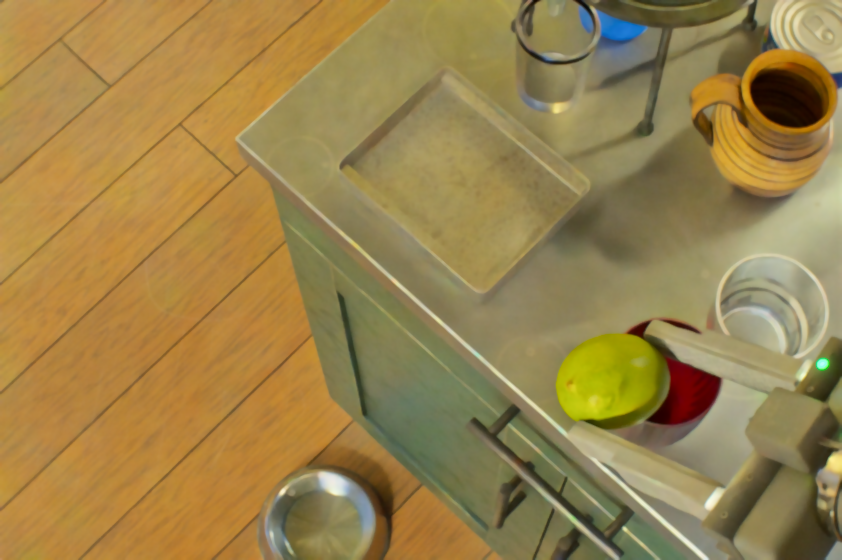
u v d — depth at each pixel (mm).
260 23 2172
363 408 1716
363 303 1258
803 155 997
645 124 1066
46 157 2085
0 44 2167
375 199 1034
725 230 1044
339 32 2164
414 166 1066
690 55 1104
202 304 1988
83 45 2162
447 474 1631
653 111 1051
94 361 1955
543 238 1020
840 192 1055
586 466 1002
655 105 1047
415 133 1078
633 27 1091
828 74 982
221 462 1896
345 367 1571
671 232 1044
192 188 2061
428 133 1078
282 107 1090
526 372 1002
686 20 937
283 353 1957
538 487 1075
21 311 1987
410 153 1071
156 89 2128
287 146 1076
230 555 1845
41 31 2175
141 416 1923
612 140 1075
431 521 1861
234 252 2019
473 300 1018
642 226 1046
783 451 643
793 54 990
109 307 1987
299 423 1917
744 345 742
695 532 954
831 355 688
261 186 2060
